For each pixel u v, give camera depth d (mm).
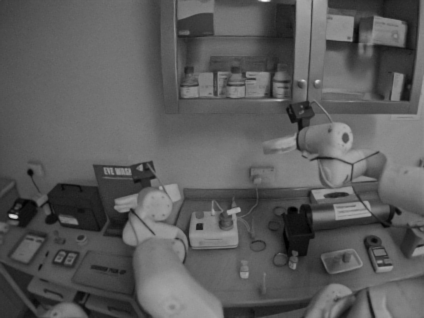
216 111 755
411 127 1179
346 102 772
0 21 836
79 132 1071
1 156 1079
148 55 987
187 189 1188
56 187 1011
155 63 1000
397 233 940
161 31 667
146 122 1080
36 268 721
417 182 361
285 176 1213
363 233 966
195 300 278
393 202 403
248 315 731
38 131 1051
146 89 1032
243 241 944
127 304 978
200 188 1206
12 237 830
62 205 967
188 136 1114
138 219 486
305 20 684
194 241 856
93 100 1028
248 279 762
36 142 1070
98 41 946
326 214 947
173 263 315
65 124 1053
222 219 869
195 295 283
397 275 724
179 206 1236
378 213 957
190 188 1199
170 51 688
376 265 760
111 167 1020
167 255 337
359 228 999
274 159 1178
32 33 891
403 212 1076
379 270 745
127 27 941
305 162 1195
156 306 249
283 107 764
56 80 980
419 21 699
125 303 981
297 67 727
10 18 844
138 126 1083
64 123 1051
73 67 970
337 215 946
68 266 792
